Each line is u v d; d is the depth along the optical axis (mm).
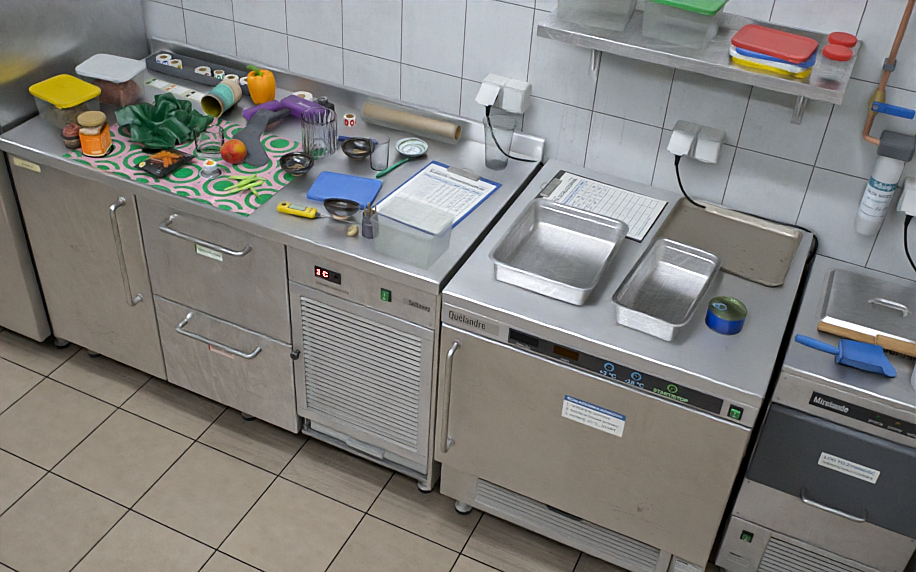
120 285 2851
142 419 3056
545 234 2438
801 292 2650
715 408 2061
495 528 2776
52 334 3363
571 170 2705
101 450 2944
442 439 2439
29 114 2813
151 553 2651
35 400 3101
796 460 2277
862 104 2308
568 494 2416
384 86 2897
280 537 2715
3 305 3128
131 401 3118
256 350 2704
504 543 2735
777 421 2240
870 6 2184
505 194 2585
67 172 2675
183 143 2721
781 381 2194
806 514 2372
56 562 2614
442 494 2869
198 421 3061
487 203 2544
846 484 2250
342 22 2841
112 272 2834
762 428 2276
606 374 2145
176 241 2626
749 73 2144
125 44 3093
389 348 2482
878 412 2122
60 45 2843
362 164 2677
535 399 2288
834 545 2385
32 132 2733
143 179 2556
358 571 2636
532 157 2755
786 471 2308
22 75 2746
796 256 2413
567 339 2141
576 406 2241
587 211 2415
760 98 2409
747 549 2523
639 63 2501
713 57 2196
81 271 2901
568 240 2421
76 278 2932
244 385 2846
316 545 2699
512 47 2638
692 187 2625
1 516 2728
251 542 2697
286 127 2829
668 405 2117
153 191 2526
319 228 2412
